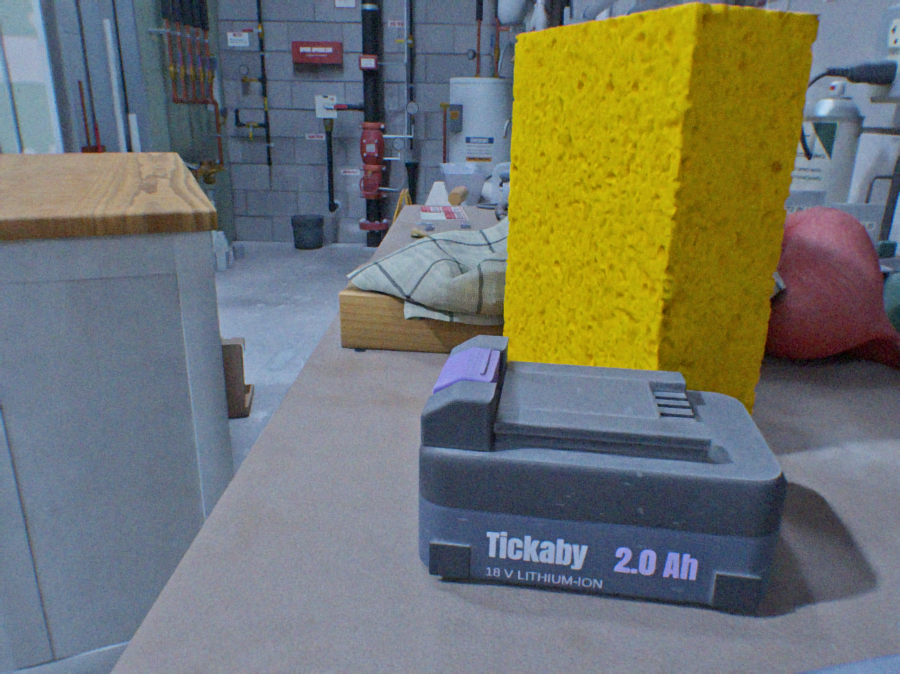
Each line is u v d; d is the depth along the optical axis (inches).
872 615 8.75
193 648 8.03
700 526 8.38
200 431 39.72
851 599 9.04
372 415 14.21
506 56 199.97
